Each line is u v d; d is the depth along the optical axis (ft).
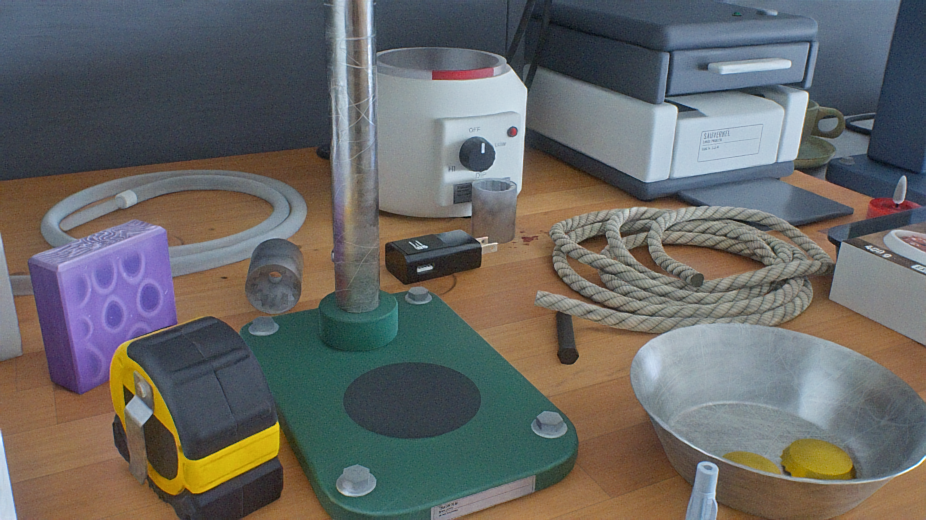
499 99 2.104
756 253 1.960
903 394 1.254
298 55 2.725
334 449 1.225
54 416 1.353
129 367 1.118
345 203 1.414
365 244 1.447
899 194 2.156
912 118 2.858
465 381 1.403
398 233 2.116
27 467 1.233
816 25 2.399
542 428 1.270
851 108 4.035
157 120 2.600
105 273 1.395
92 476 1.217
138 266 1.451
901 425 1.227
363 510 1.108
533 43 2.709
